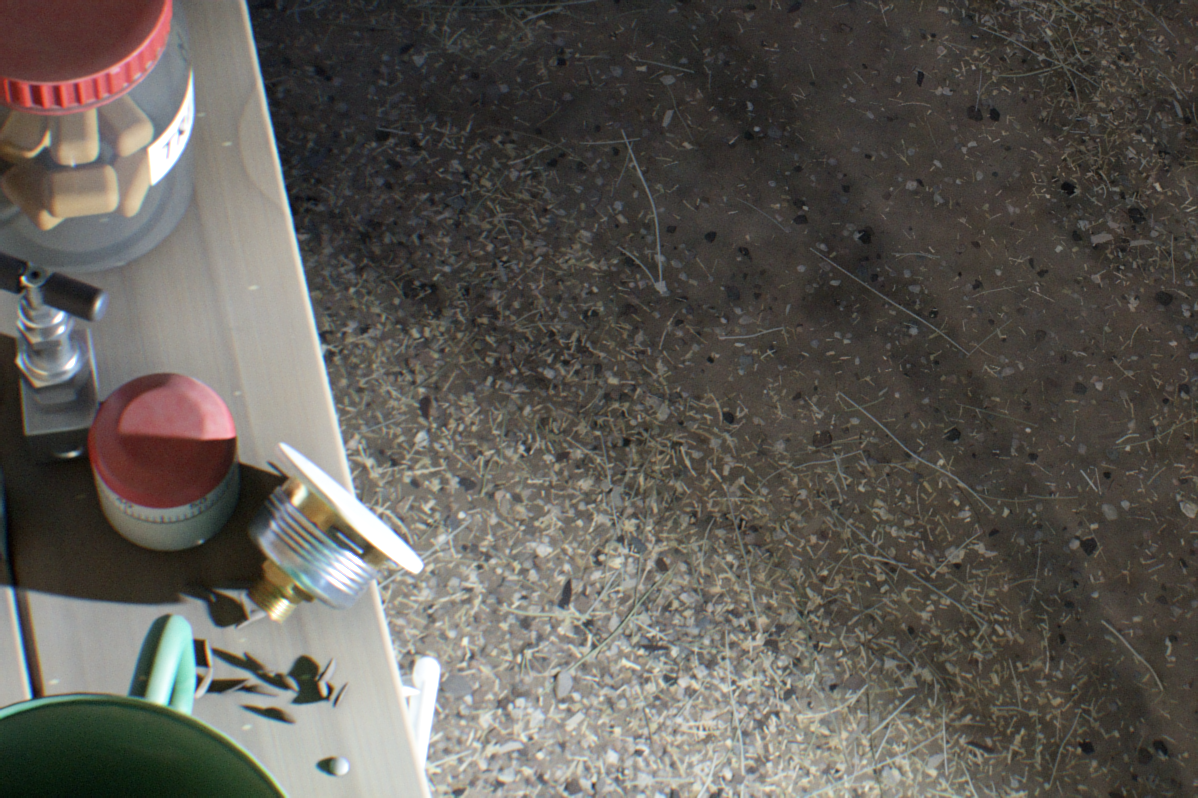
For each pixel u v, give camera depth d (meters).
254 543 0.856
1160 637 2.004
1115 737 1.938
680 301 2.050
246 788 0.731
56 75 0.818
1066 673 1.958
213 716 0.854
